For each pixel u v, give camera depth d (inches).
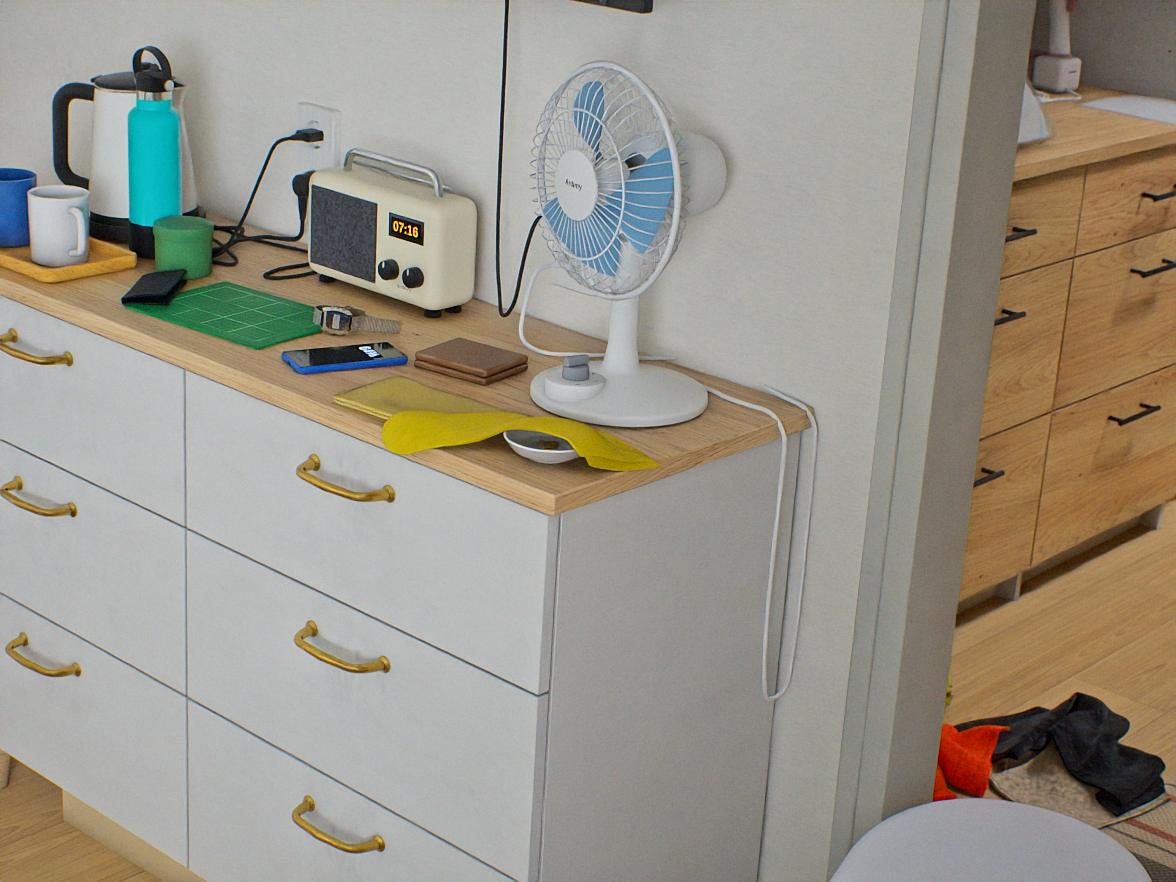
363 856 100.46
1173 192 160.63
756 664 101.58
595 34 102.97
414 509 92.43
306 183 117.74
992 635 158.26
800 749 103.93
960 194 90.77
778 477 98.57
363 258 109.93
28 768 130.88
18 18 136.16
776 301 98.91
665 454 91.24
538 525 87.28
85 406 108.37
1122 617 162.86
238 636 103.54
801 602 101.85
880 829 96.97
